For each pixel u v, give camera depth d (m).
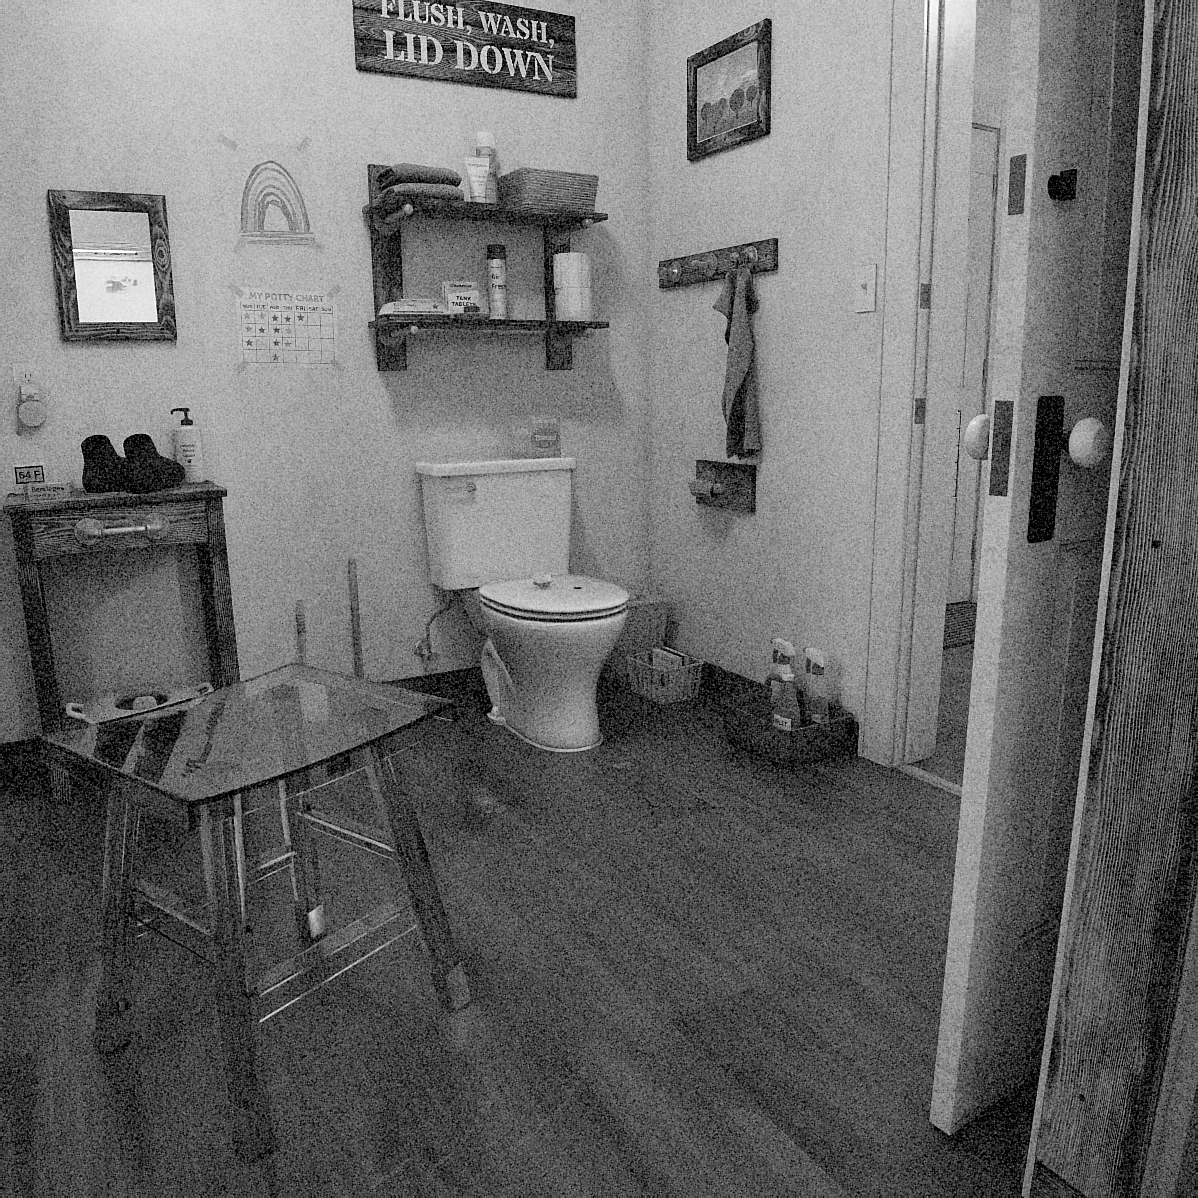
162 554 2.604
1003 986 1.232
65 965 1.643
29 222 2.293
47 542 2.185
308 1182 1.182
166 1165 1.204
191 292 2.514
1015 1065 1.298
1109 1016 0.989
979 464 4.222
